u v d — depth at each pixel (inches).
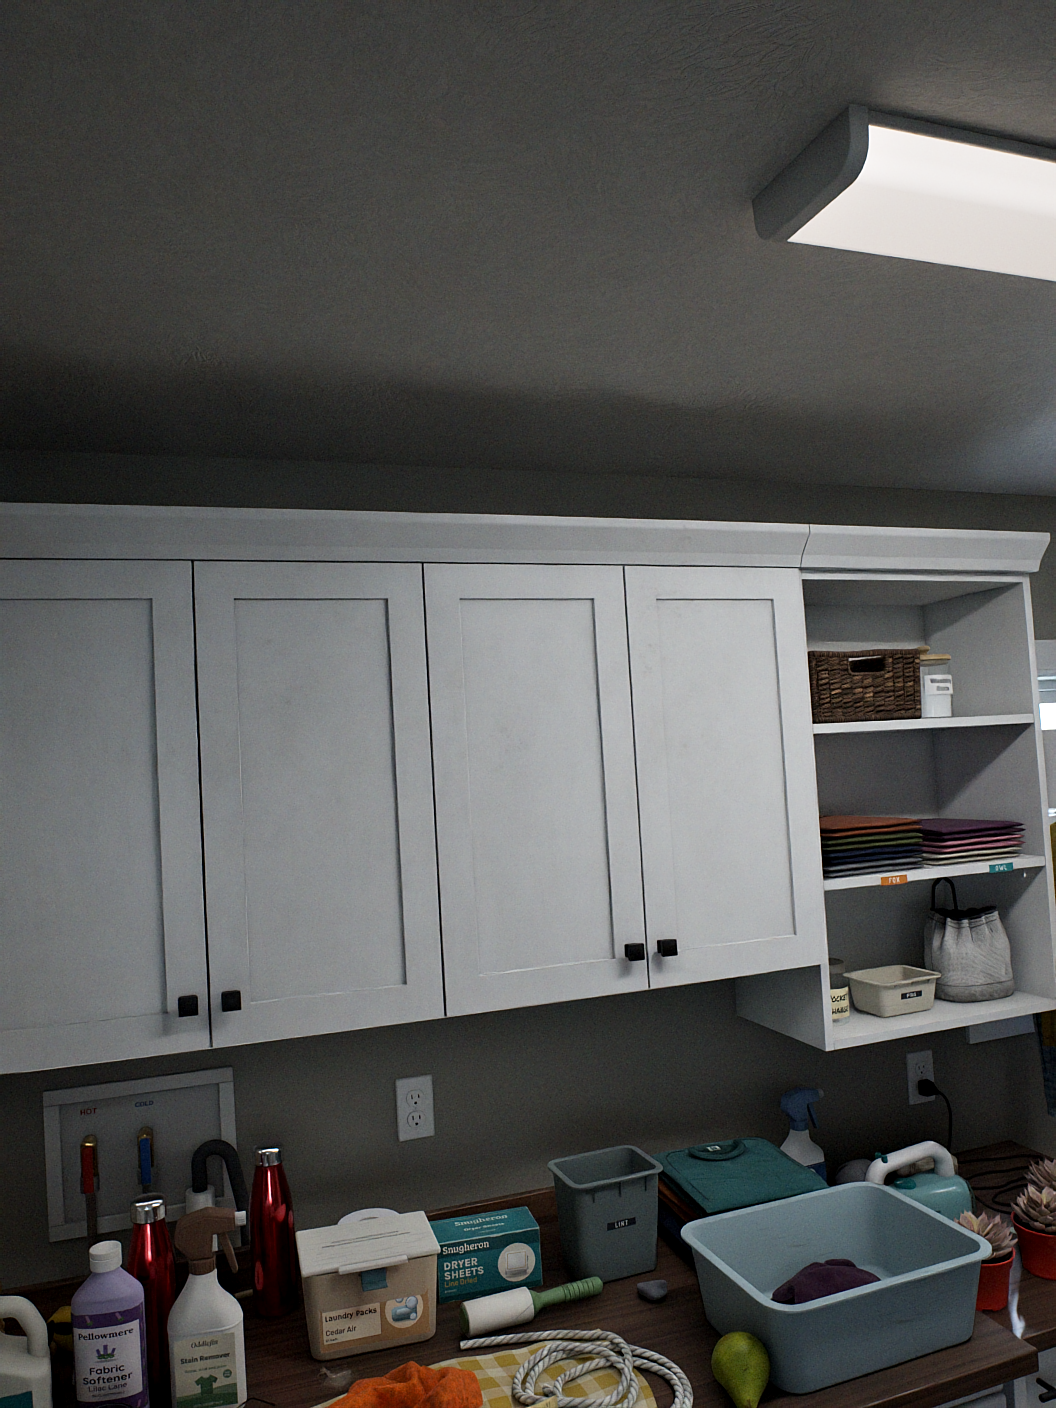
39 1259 65.51
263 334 53.03
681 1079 81.23
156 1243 55.16
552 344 56.46
